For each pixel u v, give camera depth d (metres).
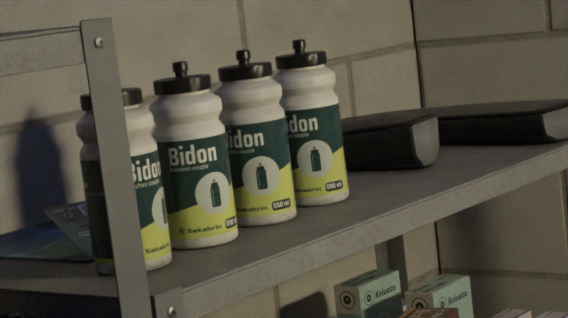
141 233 1.251
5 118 1.588
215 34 1.885
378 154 1.687
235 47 1.918
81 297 1.201
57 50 1.060
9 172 1.593
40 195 1.630
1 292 1.269
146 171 1.251
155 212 1.260
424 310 1.737
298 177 1.503
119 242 1.108
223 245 1.345
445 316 1.696
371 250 2.179
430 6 2.257
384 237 1.415
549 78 2.145
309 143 1.493
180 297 1.165
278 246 1.306
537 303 2.233
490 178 1.590
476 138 1.829
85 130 1.244
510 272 2.257
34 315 1.245
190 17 1.844
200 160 1.325
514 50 2.175
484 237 2.273
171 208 1.340
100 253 1.261
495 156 1.719
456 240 2.308
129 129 1.239
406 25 2.266
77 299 1.204
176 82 1.322
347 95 2.132
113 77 1.104
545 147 1.745
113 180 1.103
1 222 1.583
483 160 1.698
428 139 1.693
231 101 1.406
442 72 2.266
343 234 1.358
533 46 2.153
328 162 1.500
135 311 1.122
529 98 2.173
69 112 1.669
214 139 1.333
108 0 1.723
